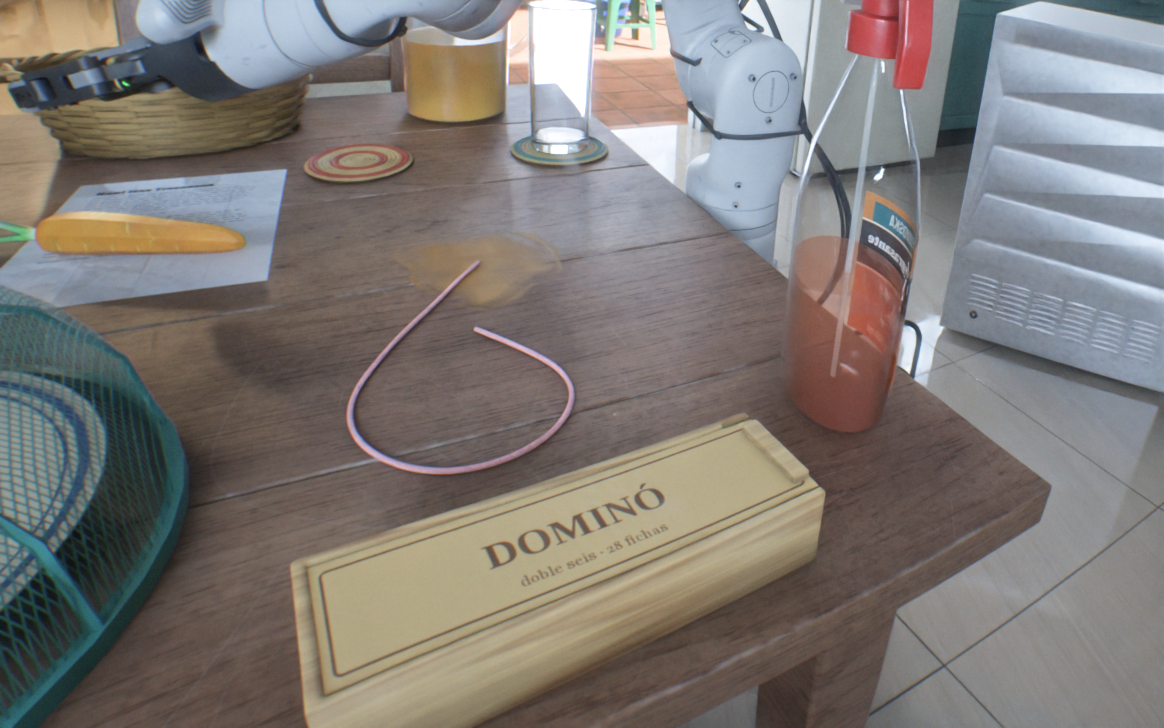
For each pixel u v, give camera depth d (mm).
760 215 696
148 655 212
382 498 293
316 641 191
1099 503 1358
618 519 262
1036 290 1790
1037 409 1645
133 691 202
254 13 406
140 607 225
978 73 3440
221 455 295
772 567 285
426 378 377
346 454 313
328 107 777
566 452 344
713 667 247
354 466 308
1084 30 1597
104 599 226
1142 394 1736
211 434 305
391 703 186
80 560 238
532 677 219
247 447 303
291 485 288
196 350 358
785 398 413
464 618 209
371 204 565
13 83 414
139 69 413
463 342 415
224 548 252
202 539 254
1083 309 1751
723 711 885
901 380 443
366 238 512
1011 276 1809
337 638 193
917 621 1066
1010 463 379
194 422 310
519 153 708
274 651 220
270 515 271
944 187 3007
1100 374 1770
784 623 270
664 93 3856
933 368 1766
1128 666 1003
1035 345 1825
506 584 225
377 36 440
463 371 389
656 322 470
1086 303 1744
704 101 664
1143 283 1672
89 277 402
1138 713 927
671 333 460
